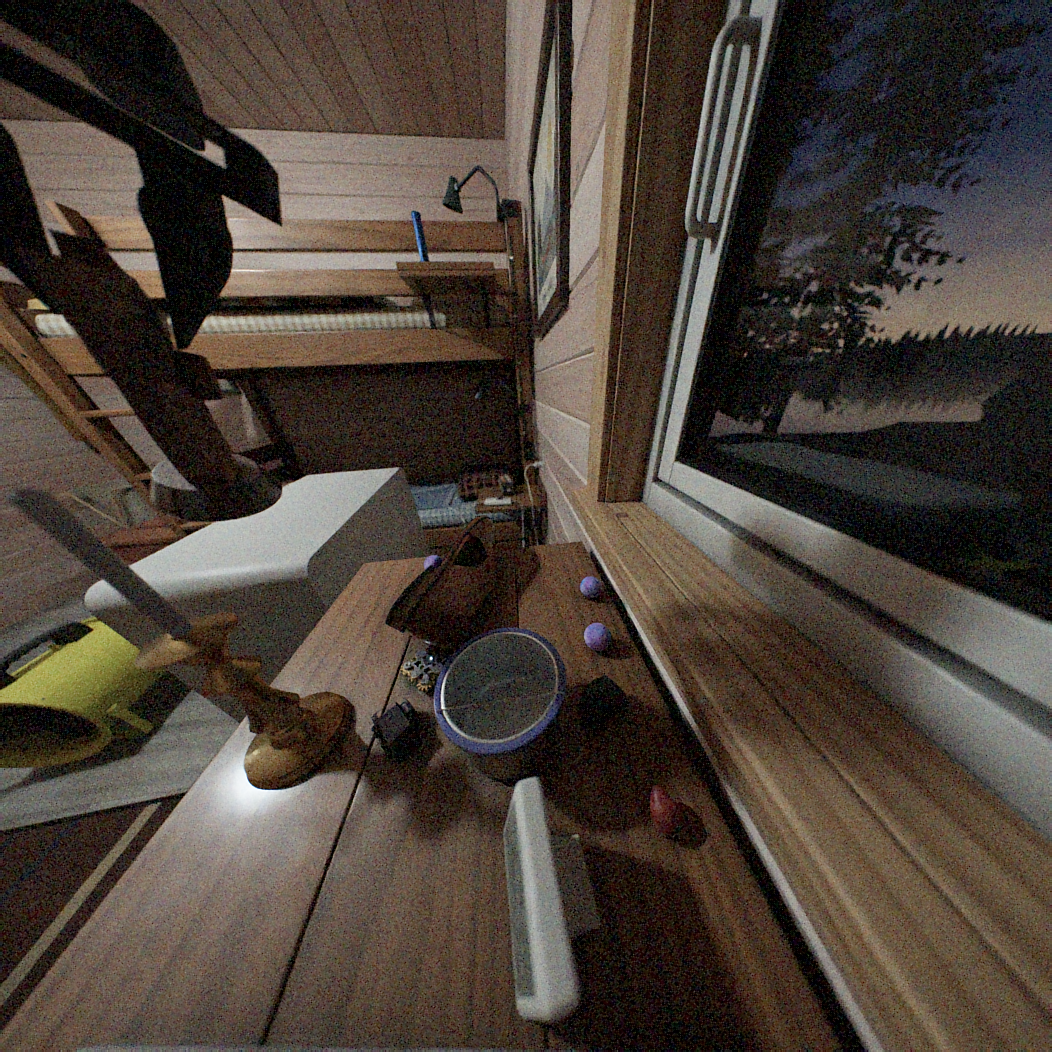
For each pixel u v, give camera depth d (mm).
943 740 152
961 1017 90
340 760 261
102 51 111
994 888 112
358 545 745
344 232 998
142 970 168
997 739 134
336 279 1059
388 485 1012
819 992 174
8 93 1231
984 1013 91
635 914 179
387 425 2264
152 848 214
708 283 293
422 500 1852
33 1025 155
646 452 443
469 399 2243
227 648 209
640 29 240
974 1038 87
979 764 140
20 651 907
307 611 575
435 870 199
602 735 270
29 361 1022
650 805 212
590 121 381
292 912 185
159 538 1515
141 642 542
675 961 164
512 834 165
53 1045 150
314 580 558
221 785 247
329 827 221
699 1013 151
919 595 161
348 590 483
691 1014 150
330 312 1145
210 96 1280
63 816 887
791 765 150
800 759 152
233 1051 139
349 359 1192
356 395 2126
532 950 121
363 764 258
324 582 587
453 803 231
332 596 607
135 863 208
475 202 1681
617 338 359
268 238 982
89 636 1048
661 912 179
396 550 1002
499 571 515
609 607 423
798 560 229
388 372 2028
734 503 289
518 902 145
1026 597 129
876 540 180
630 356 368
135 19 147
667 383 371
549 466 1133
